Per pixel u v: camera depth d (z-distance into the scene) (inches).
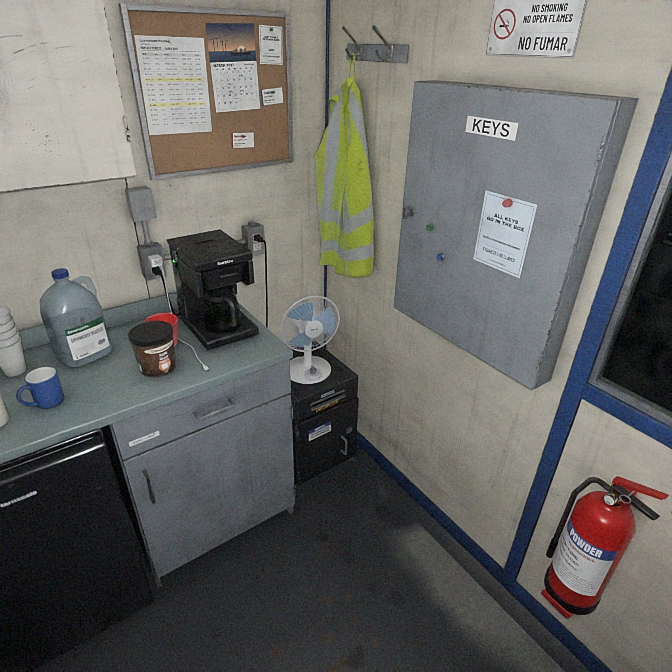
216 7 60.36
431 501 82.32
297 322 76.89
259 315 85.13
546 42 45.03
